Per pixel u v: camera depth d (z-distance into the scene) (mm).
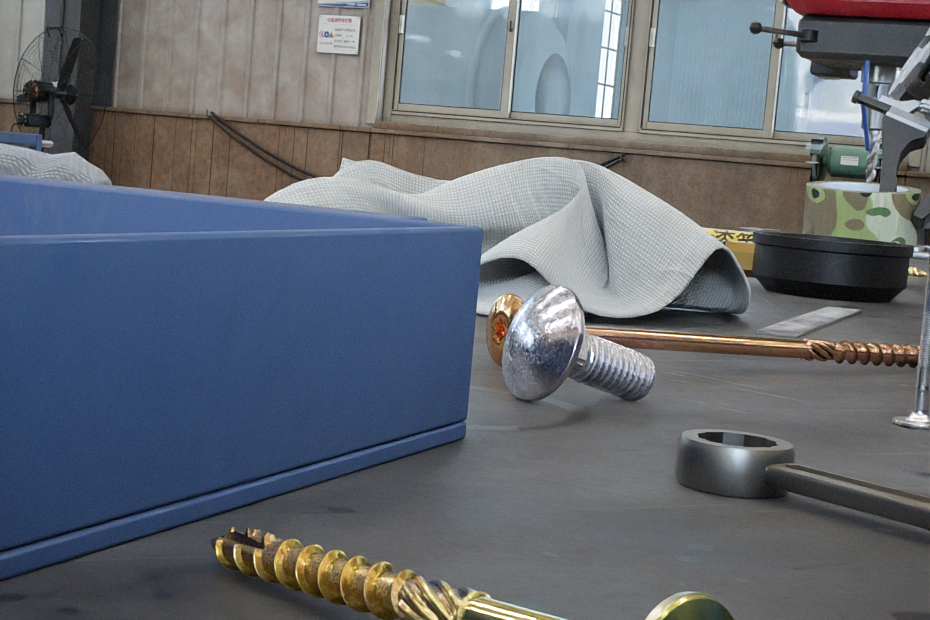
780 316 730
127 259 235
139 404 242
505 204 677
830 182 1581
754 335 635
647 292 649
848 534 292
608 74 11142
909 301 894
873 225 1504
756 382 493
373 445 314
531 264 616
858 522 303
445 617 196
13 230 395
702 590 244
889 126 1534
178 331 249
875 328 710
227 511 269
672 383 474
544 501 298
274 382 277
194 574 230
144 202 380
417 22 11624
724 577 253
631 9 10989
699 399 446
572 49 11232
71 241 223
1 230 396
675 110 10931
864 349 544
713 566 260
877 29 3873
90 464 232
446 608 197
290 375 282
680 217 655
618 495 309
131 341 238
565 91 11268
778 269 862
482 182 678
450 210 675
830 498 304
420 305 326
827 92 10577
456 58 11523
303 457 289
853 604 244
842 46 3907
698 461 318
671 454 357
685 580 249
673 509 300
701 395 454
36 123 9391
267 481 279
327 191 673
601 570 251
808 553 274
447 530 269
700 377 493
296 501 281
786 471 312
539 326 412
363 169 704
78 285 225
